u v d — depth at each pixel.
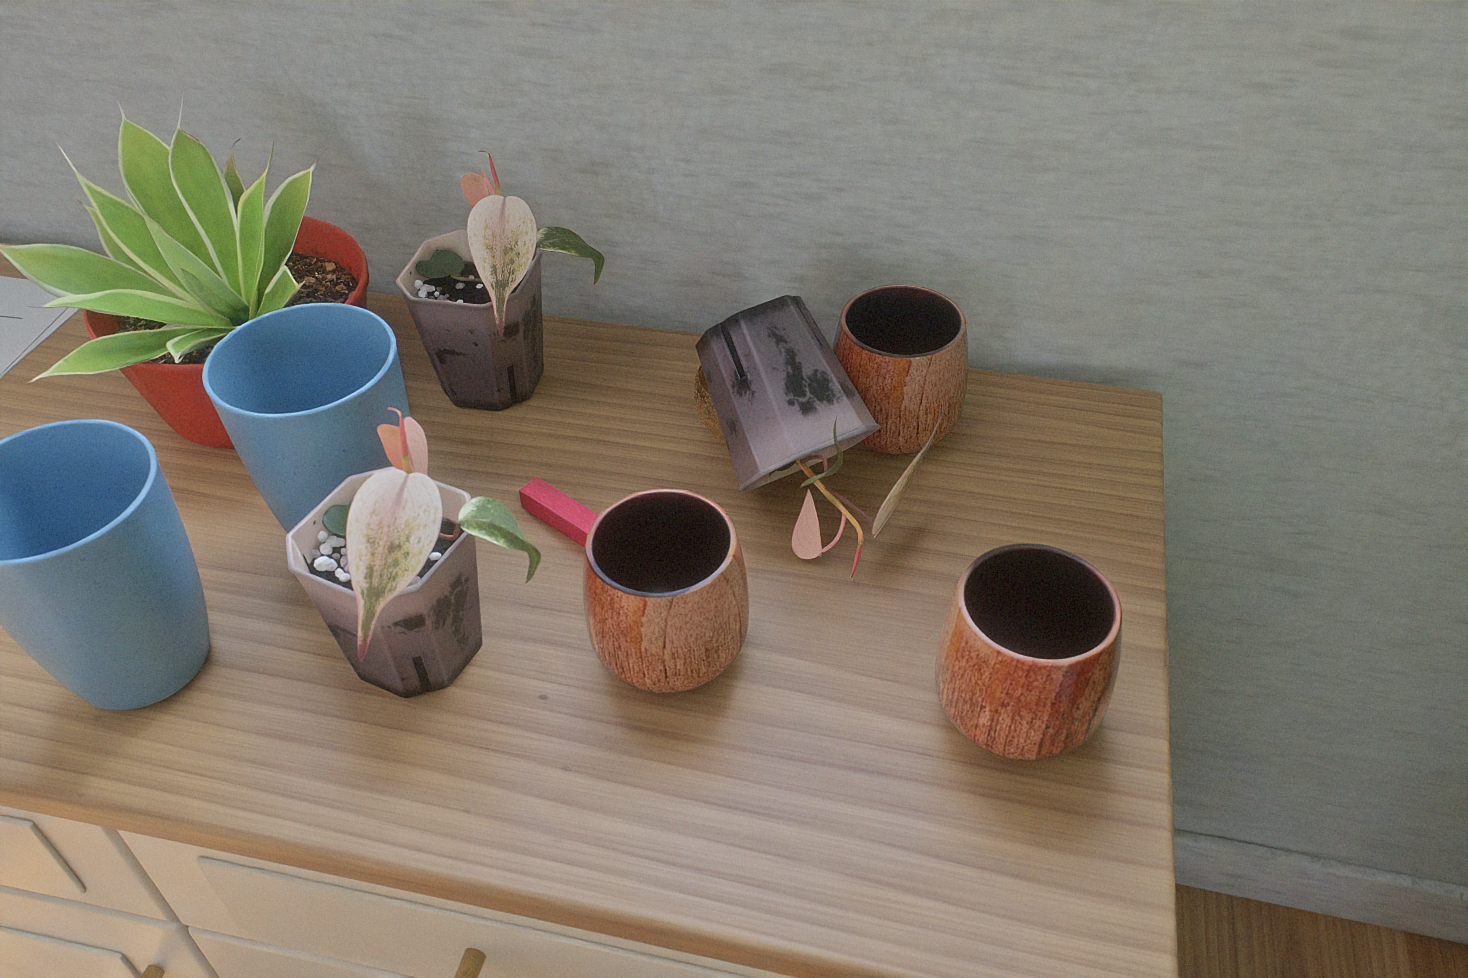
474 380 0.687
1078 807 0.509
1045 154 0.645
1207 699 0.906
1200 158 0.628
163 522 0.509
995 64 0.619
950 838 0.500
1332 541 0.777
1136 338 0.709
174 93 0.752
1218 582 0.824
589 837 0.504
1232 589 0.825
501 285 0.618
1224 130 0.615
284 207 0.643
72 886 0.604
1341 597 0.808
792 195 0.697
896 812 0.509
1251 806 0.980
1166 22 0.586
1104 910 0.477
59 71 0.761
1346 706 0.876
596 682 0.561
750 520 0.635
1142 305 0.693
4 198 0.846
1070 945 0.467
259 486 0.571
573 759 0.531
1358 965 1.008
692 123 0.681
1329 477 0.744
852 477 0.657
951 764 0.526
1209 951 1.017
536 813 0.513
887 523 0.632
